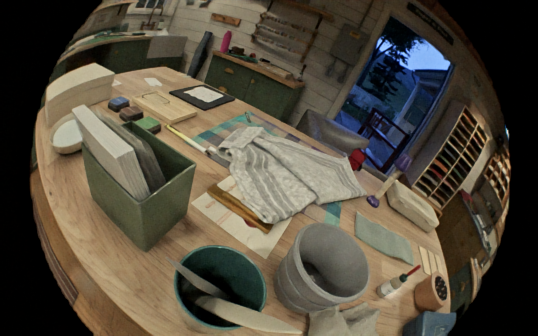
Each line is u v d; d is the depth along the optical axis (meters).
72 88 0.264
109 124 0.160
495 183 1.067
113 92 0.447
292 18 1.625
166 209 0.209
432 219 0.504
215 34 1.933
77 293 0.492
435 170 1.537
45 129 0.219
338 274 0.253
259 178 0.397
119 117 0.375
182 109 0.501
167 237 0.237
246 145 0.414
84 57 1.117
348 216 0.432
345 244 0.251
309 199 0.387
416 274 0.356
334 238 0.257
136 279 0.176
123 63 1.314
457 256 1.154
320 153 0.622
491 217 1.080
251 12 1.702
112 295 0.143
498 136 1.070
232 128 0.532
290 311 0.221
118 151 0.120
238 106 0.679
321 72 1.803
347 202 0.476
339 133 1.700
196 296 0.173
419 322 0.196
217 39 1.957
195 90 0.639
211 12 1.806
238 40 1.899
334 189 0.429
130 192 0.154
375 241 0.393
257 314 0.126
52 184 0.178
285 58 1.850
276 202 0.363
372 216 0.472
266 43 1.832
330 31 1.578
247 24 1.783
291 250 0.224
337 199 0.436
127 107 0.385
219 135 0.479
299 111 2.061
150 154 0.250
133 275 0.177
